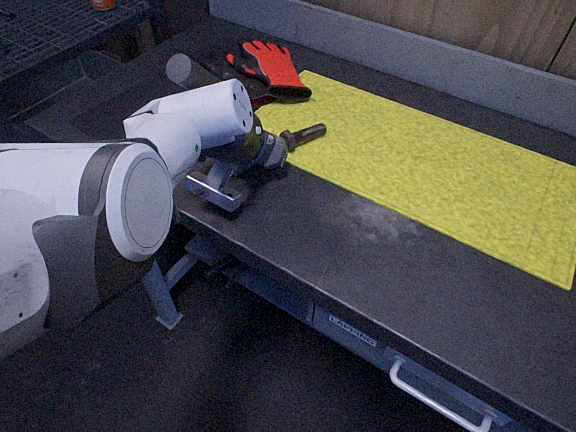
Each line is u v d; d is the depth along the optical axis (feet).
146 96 2.906
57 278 0.708
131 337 4.813
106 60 4.677
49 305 0.710
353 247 2.089
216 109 1.544
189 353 4.699
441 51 2.814
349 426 4.227
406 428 4.222
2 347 0.636
